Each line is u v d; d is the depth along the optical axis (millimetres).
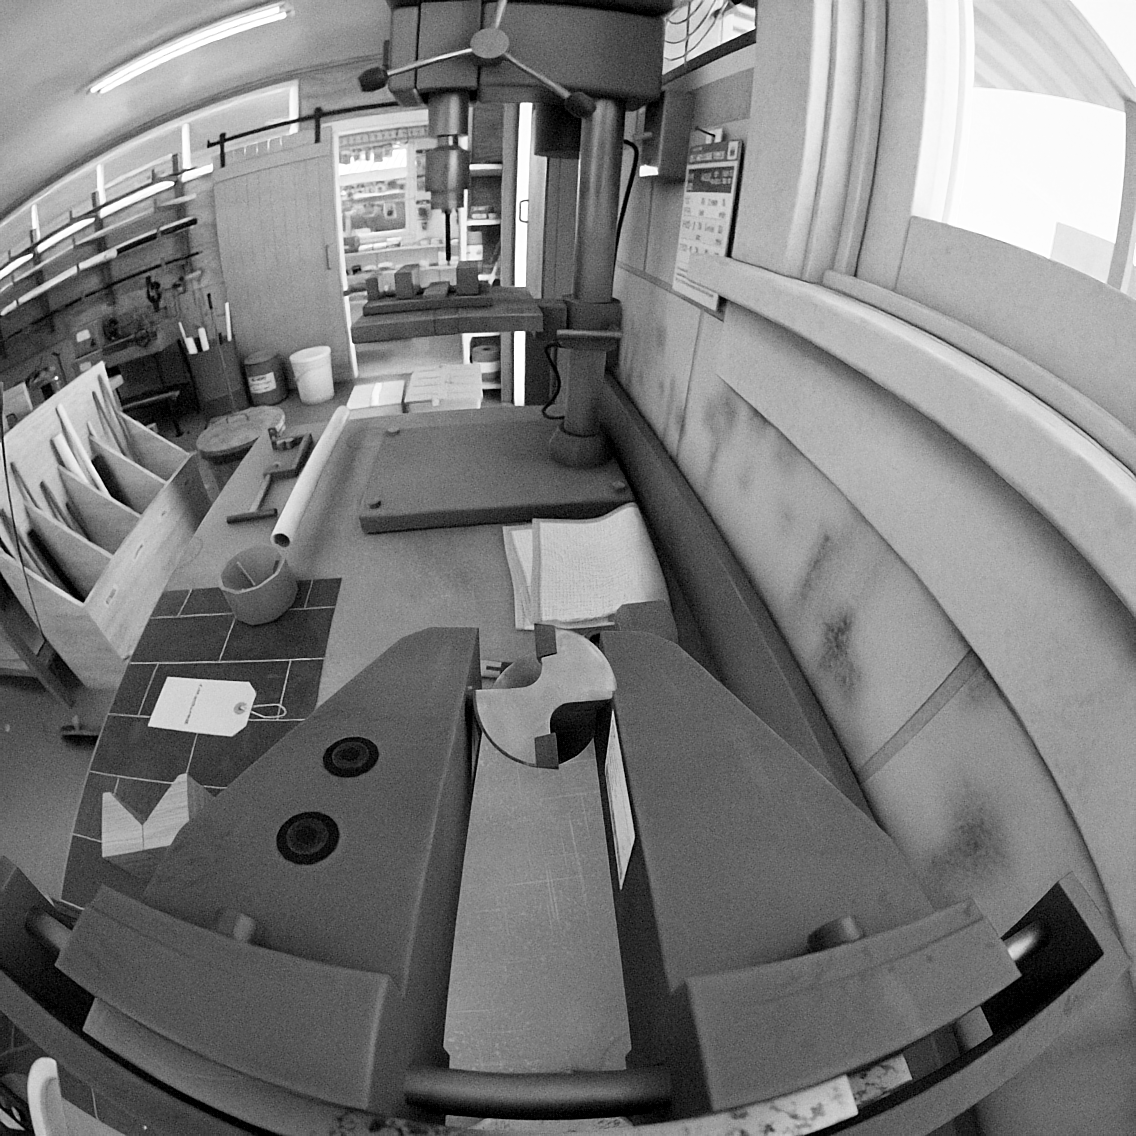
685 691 80
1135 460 95
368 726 67
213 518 581
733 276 294
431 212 4170
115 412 1434
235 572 447
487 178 2723
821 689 318
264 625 445
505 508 577
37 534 1007
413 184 3930
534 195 910
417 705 73
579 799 342
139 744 318
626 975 51
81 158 1440
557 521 575
